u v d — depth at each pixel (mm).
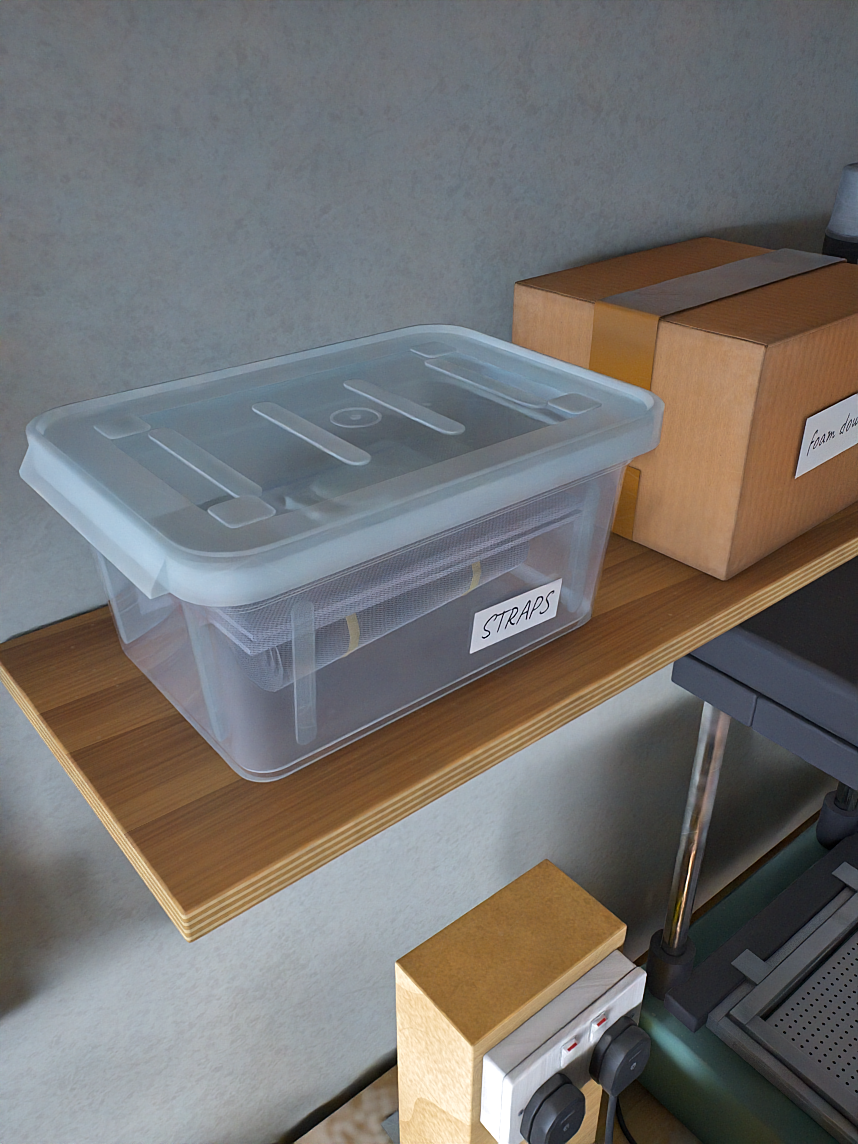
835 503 669
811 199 880
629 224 739
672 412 584
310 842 412
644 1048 740
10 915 624
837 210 763
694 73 719
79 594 564
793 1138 929
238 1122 879
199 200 517
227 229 533
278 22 507
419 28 560
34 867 621
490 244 658
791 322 561
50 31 442
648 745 1104
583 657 529
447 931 756
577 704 505
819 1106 930
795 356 550
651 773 1137
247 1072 857
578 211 699
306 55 523
